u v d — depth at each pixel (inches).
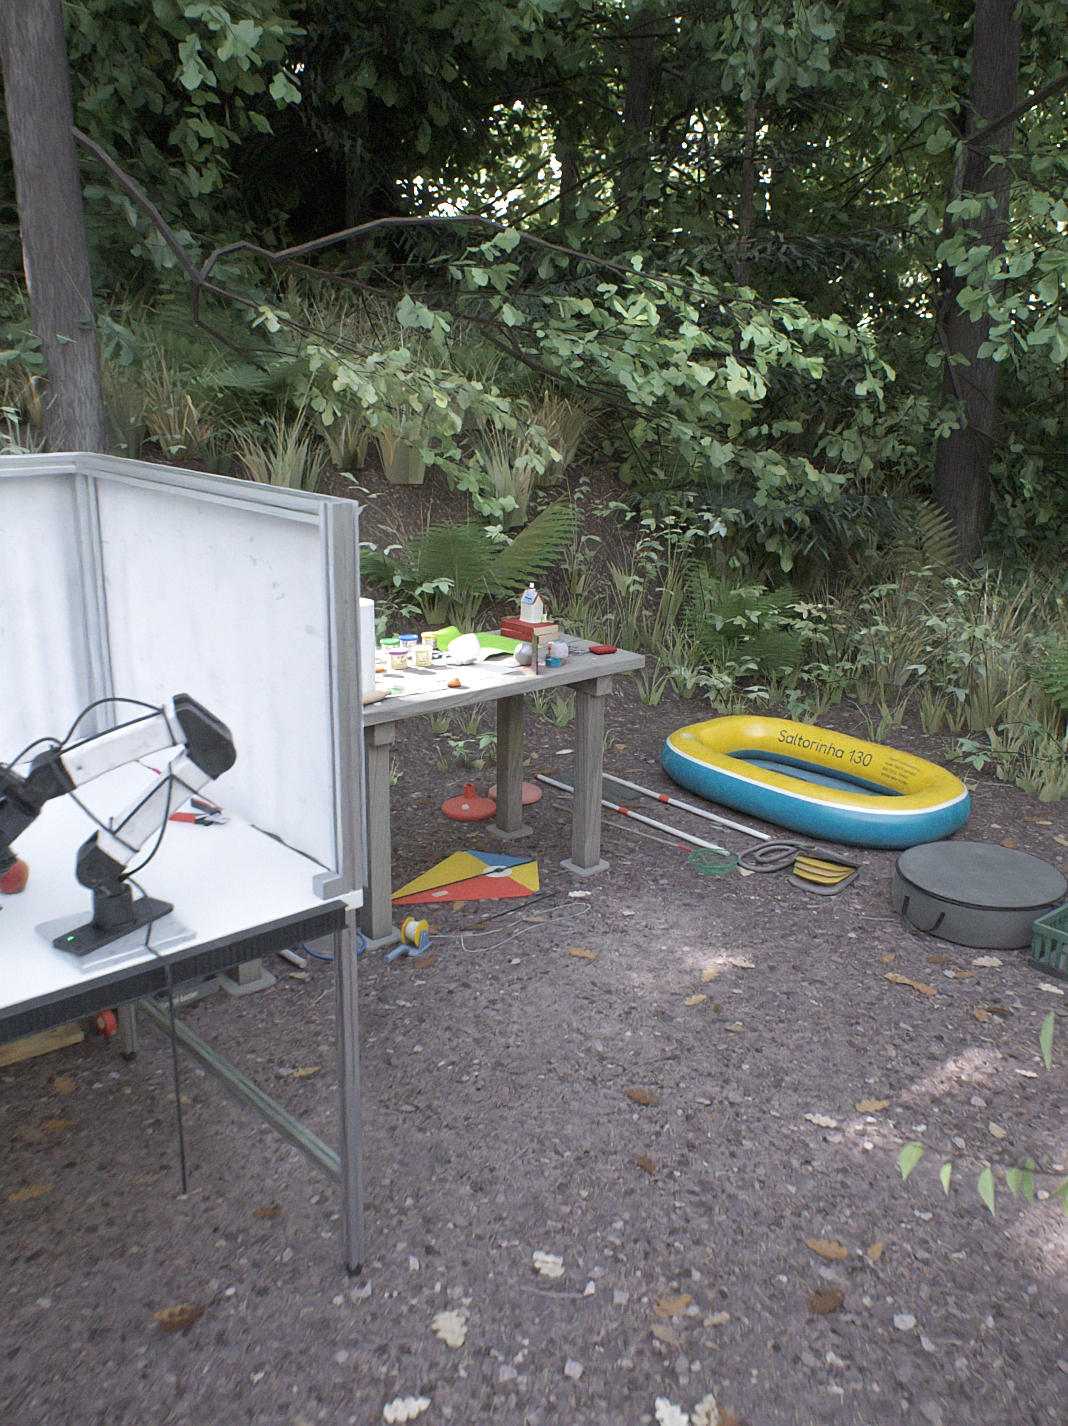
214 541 96.24
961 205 225.15
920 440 316.04
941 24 308.85
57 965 77.08
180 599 102.28
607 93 391.01
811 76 243.63
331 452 241.45
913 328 315.32
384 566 225.46
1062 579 278.74
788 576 292.17
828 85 270.22
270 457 232.07
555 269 302.46
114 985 75.67
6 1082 120.92
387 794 146.21
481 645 168.75
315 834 92.59
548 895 162.82
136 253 214.29
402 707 142.16
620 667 163.62
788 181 300.53
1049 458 350.23
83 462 107.07
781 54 217.13
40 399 207.71
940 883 154.86
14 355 202.24
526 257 343.75
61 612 112.13
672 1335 91.33
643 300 216.31
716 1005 136.80
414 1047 127.81
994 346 205.35
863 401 338.50
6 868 78.06
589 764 166.95
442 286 320.07
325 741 89.03
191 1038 113.57
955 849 165.20
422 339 263.36
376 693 142.52
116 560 110.13
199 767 78.30
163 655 106.28
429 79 274.06
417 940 147.03
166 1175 107.87
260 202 333.45
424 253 316.10
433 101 285.97
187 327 249.80
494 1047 128.17
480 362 268.95
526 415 267.60
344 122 345.65
